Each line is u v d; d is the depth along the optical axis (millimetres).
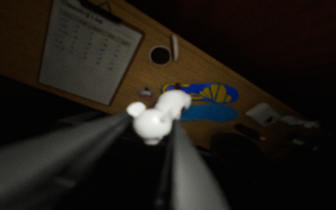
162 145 410
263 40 186
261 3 135
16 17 205
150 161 428
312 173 258
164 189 53
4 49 225
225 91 293
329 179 227
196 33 250
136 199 1427
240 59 269
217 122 347
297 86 269
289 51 183
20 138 928
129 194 1361
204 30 229
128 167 435
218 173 494
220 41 239
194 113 318
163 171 58
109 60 244
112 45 232
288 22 142
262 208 1825
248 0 139
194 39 277
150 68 261
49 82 256
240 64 291
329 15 117
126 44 232
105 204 1306
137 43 233
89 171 58
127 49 237
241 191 1588
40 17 207
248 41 203
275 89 337
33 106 811
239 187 1534
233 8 157
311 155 273
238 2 146
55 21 208
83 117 414
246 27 177
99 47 232
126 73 260
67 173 51
